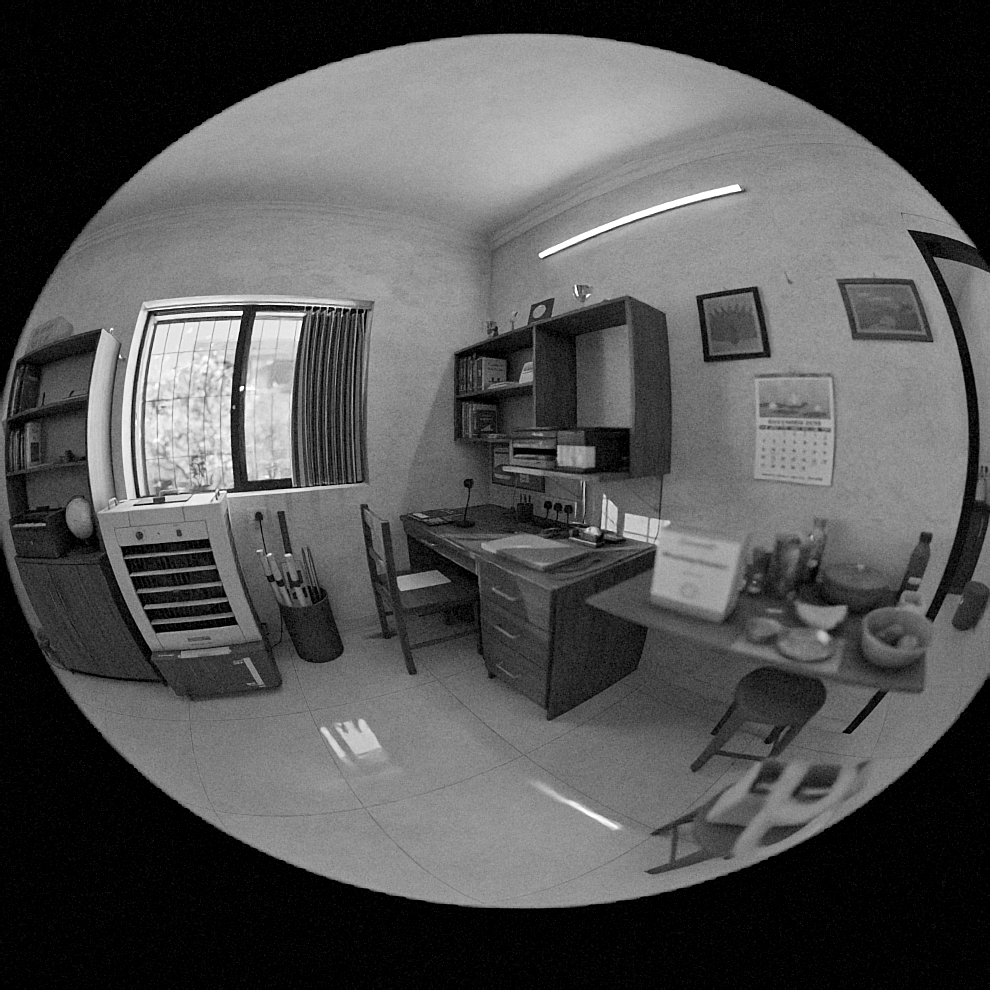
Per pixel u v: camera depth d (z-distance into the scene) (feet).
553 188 4.219
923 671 0.760
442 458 6.496
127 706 1.257
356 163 2.913
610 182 3.764
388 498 5.933
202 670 2.574
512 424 6.391
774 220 2.347
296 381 4.880
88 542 2.088
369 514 4.639
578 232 4.627
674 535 2.527
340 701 3.477
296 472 5.022
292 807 1.198
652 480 4.340
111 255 1.538
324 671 4.122
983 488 3.011
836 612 1.789
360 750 2.570
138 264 2.193
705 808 0.932
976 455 1.225
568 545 4.198
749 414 3.281
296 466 5.012
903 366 1.826
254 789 1.235
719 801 0.909
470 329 6.491
